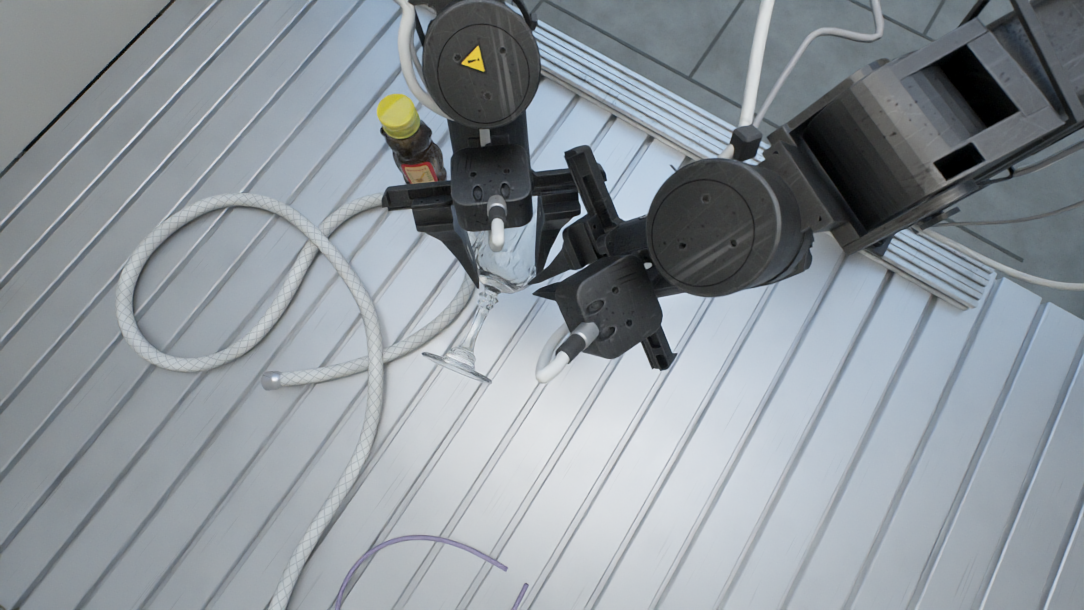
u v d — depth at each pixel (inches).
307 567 21.74
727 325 24.12
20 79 24.79
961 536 21.89
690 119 25.82
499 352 23.88
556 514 22.19
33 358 23.92
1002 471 22.51
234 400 23.42
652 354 14.45
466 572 21.66
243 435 23.04
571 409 23.24
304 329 24.18
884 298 24.39
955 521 22.04
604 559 21.75
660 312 10.85
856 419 23.07
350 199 25.75
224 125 26.78
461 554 21.83
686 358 23.76
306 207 25.66
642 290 10.60
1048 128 7.92
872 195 9.08
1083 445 22.75
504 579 21.59
